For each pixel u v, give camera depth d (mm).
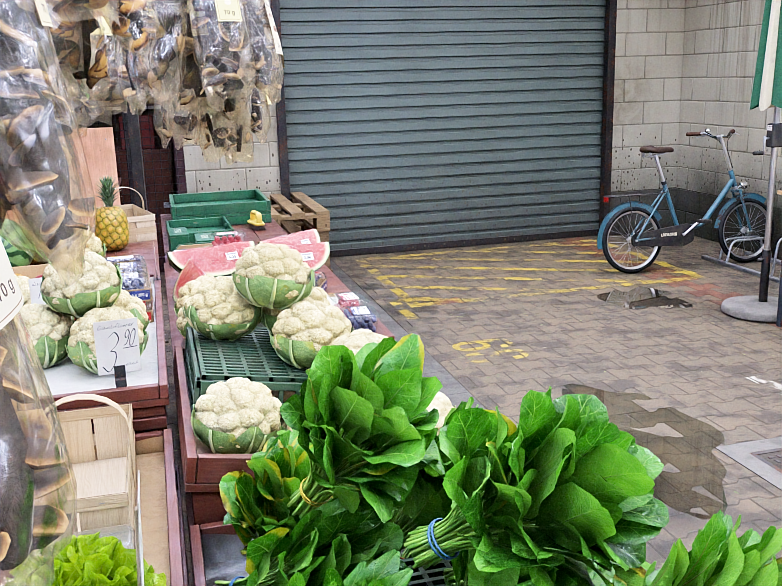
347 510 1088
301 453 1332
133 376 1882
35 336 1894
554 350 4781
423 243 7587
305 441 1078
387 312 5636
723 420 3768
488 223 7729
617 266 6444
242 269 1845
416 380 1068
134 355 1787
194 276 2559
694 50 7639
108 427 1693
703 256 6911
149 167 7236
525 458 884
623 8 7559
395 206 7464
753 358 4551
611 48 7562
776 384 4169
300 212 6104
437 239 7634
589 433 788
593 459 821
